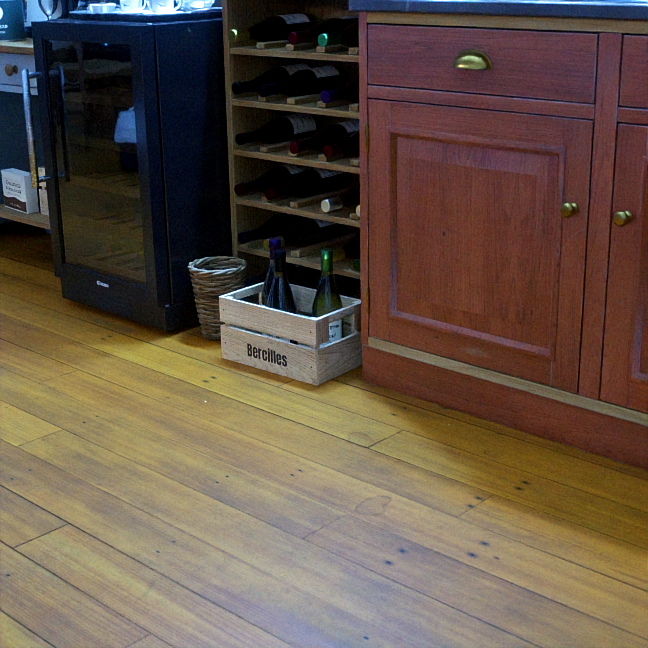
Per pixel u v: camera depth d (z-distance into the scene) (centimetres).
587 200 220.7
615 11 204.1
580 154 219.3
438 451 237.8
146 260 304.8
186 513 213.4
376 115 252.6
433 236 250.1
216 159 310.9
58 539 204.5
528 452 236.5
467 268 245.7
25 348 305.0
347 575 191.1
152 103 290.8
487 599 183.2
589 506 213.1
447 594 184.9
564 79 217.6
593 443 234.4
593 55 212.1
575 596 183.5
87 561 196.9
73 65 324.9
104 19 308.0
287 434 247.6
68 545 202.4
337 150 282.3
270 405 263.6
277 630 175.9
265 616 179.7
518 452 236.6
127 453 239.6
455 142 239.7
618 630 174.0
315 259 302.7
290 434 247.6
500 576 189.9
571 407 236.1
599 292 224.0
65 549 201.0
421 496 218.4
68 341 310.0
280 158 298.2
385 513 212.0
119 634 175.5
